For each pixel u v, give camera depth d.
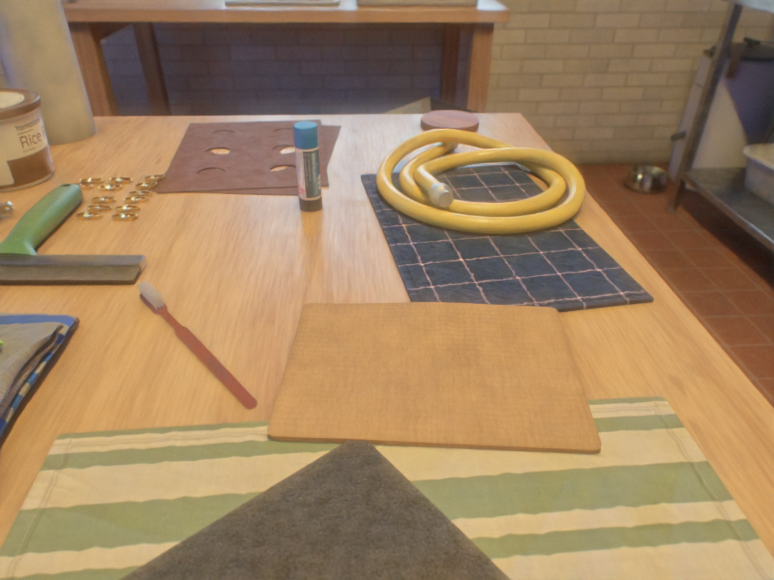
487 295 0.499
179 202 0.660
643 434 0.373
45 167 0.702
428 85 2.832
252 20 1.898
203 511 0.323
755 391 0.409
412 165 0.706
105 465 0.349
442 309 0.473
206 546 0.301
